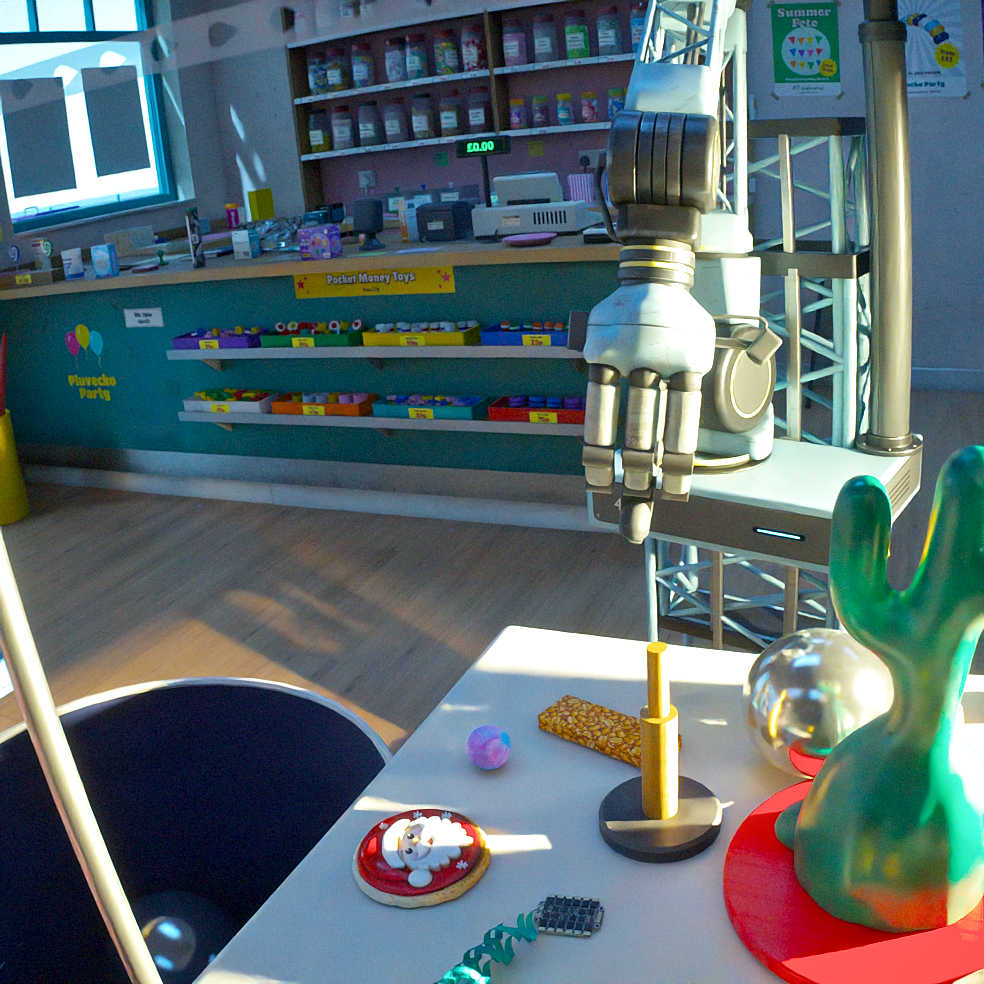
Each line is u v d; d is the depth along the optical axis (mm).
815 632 684
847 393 1168
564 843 662
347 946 583
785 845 607
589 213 2915
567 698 816
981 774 518
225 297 3302
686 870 620
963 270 3916
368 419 3051
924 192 3873
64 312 3679
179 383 3535
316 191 5071
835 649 661
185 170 5104
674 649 900
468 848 651
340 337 3000
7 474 3618
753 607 1475
